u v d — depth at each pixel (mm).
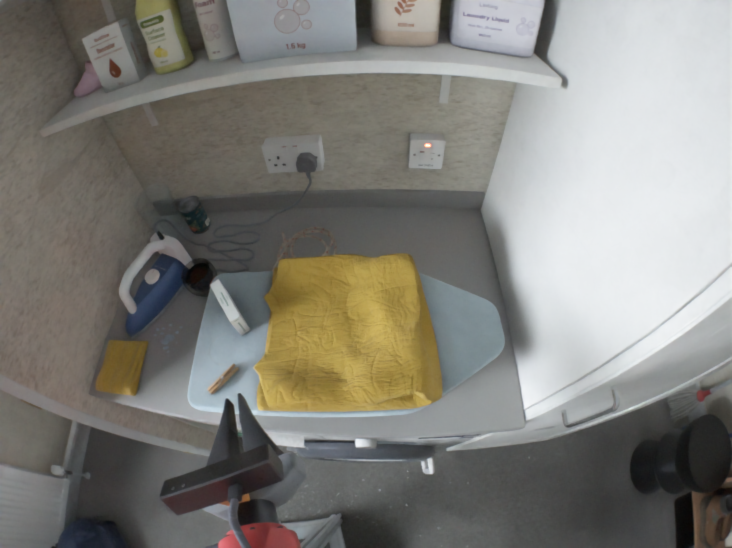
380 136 749
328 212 925
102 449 1253
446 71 408
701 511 747
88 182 627
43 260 499
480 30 407
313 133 743
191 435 1083
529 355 590
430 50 432
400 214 911
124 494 1129
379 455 753
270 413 519
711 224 187
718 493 749
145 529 1039
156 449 1292
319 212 926
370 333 572
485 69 399
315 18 383
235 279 683
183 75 438
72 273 591
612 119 318
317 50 427
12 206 404
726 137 154
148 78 465
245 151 782
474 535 1069
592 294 392
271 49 418
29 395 424
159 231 717
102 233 696
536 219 571
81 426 1246
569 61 386
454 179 849
